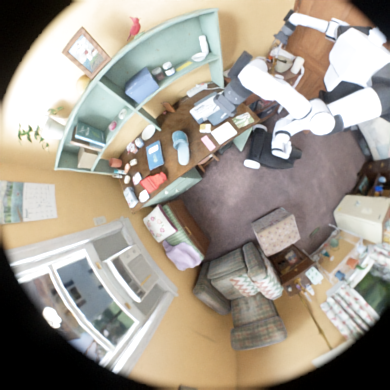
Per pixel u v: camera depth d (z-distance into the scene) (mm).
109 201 703
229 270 810
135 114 580
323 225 989
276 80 168
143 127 735
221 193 1321
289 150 904
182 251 812
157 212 844
